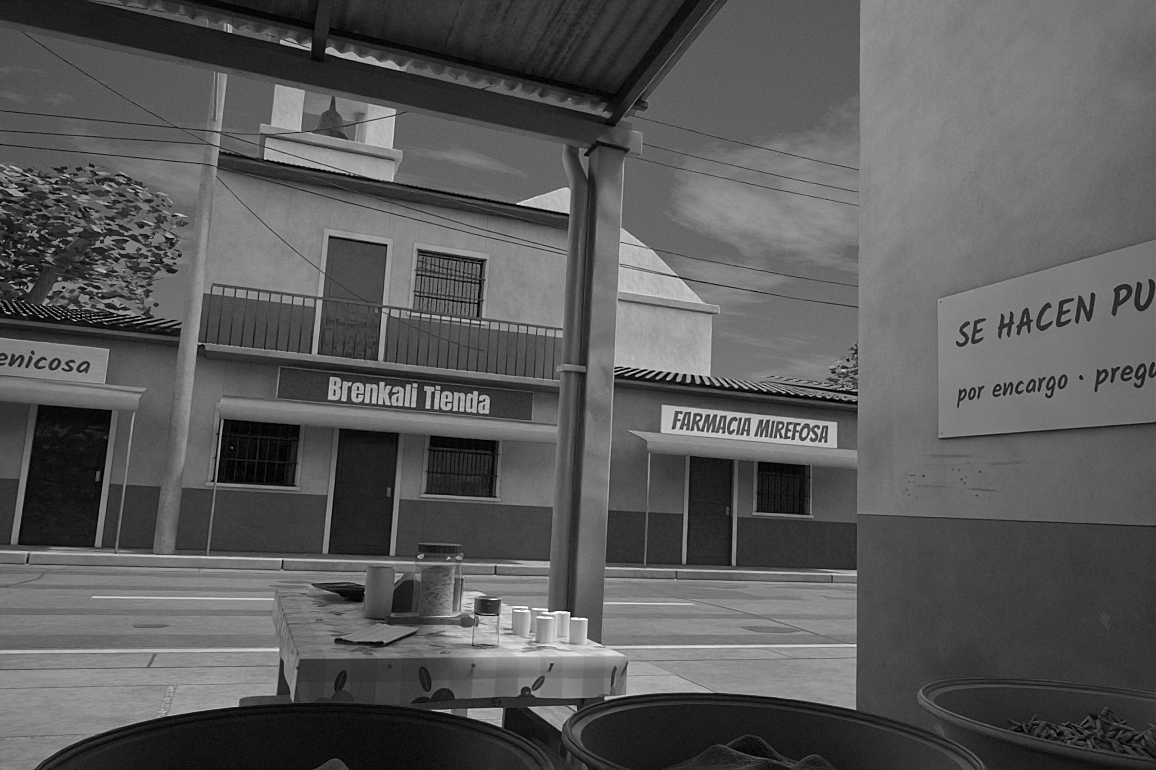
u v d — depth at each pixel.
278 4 3.127
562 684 1.880
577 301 3.500
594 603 3.357
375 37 3.319
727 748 0.473
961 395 3.643
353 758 0.478
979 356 3.574
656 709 0.558
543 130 3.545
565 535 3.368
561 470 3.404
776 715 0.566
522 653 1.898
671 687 5.304
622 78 3.559
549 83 3.523
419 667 1.778
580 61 3.442
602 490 3.423
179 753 0.440
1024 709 0.655
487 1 3.095
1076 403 3.132
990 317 3.540
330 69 3.257
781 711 0.567
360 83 3.292
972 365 3.604
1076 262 3.190
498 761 0.442
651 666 5.984
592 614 3.349
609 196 3.585
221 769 0.452
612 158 3.610
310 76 3.227
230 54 3.132
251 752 0.464
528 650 1.941
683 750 0.551
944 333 3.769
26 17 2.907
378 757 0.478
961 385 3.649
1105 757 0.457
